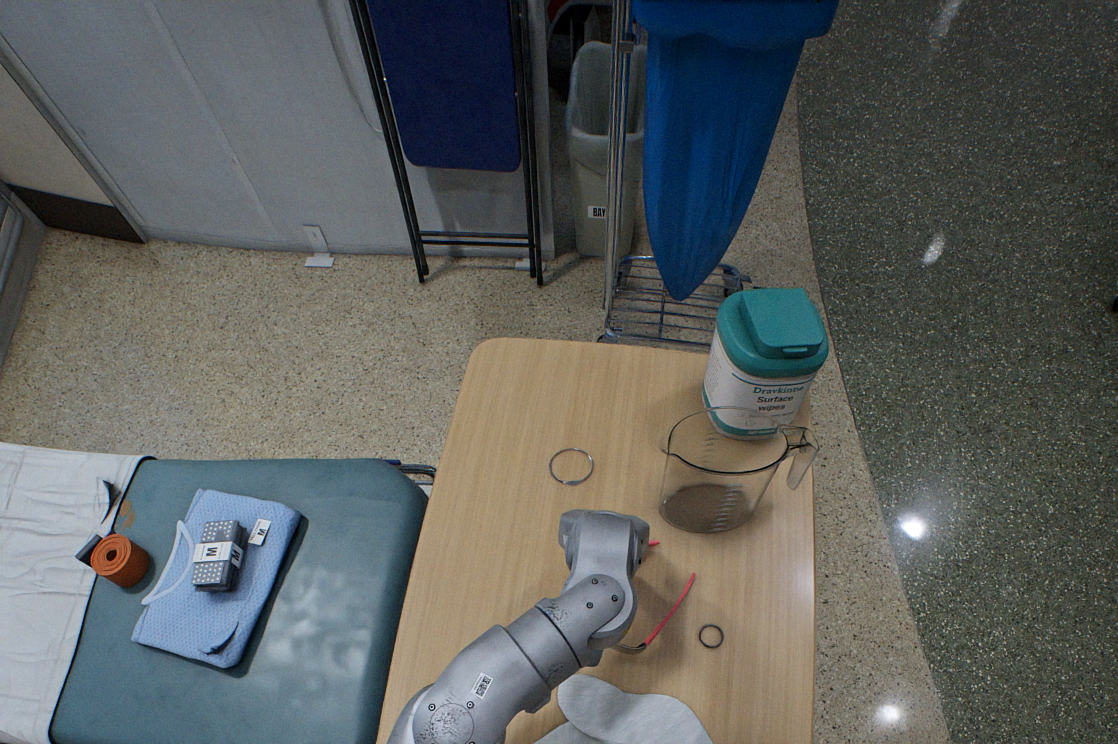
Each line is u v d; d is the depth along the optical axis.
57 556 0.934
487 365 0.735
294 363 1.786
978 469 1.672
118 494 0.958
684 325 1.781
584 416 0.715
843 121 1.959
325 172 1.630
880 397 1.723
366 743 0.880
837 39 2.025
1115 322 1.772
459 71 1.319
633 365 0.731
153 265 1.886
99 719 0.882
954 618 1.579
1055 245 1.835
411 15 1.260
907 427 1.701
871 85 1.984
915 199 1.886
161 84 1.515
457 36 1.274
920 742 1.515
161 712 0.882
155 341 1.824
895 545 1.621
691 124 1.085
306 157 1.600
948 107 1.955
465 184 1.618
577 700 0.645
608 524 0.395
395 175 1.519
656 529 0.683
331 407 1.743
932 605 1.586
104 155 1.702
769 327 0.542
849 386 1.731
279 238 1.846
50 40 1.494
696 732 0.637
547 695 0.401
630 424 0.712
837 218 1.876
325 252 1.878
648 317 1.789
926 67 1.989
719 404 0.661
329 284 1.853
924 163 1.915
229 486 0.958
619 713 0.635
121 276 1.878
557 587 0.672
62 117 1.638
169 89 1.521
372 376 1.763
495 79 1.322
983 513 1.642
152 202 1.798
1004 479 1.665
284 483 0.954
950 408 1.716
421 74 1.334
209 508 0.925
